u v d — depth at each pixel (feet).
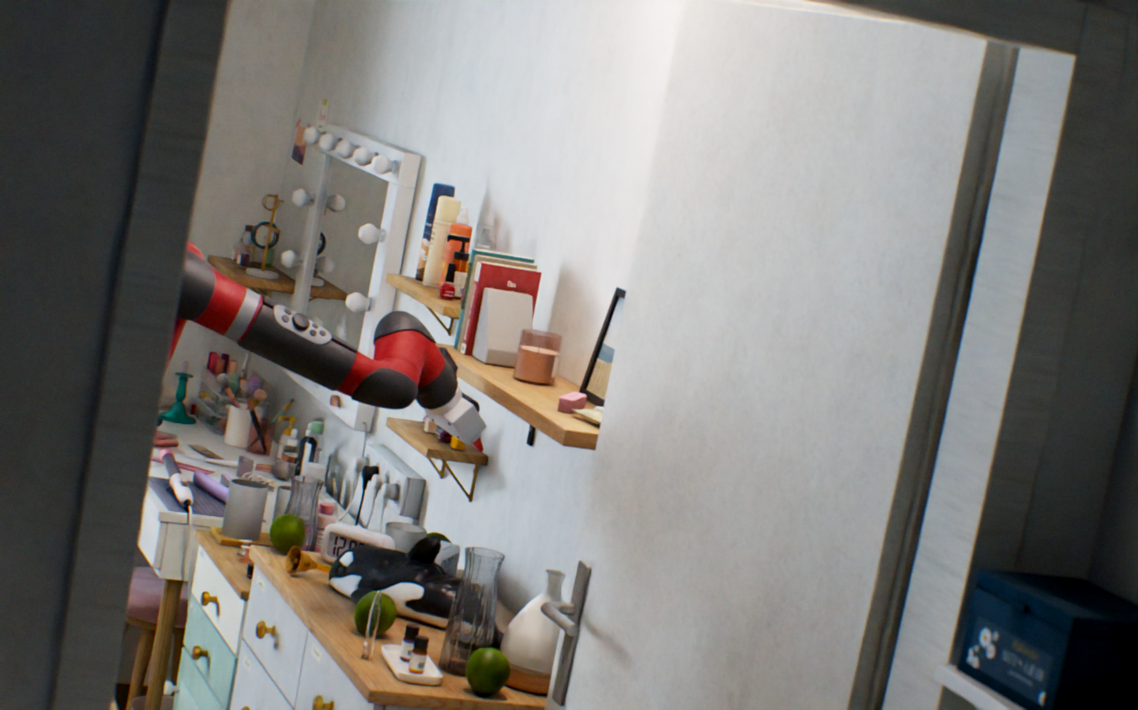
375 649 13.413
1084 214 8.991
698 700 11.002
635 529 11.940
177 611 18.985
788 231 10.795
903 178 9.862
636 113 14.354
